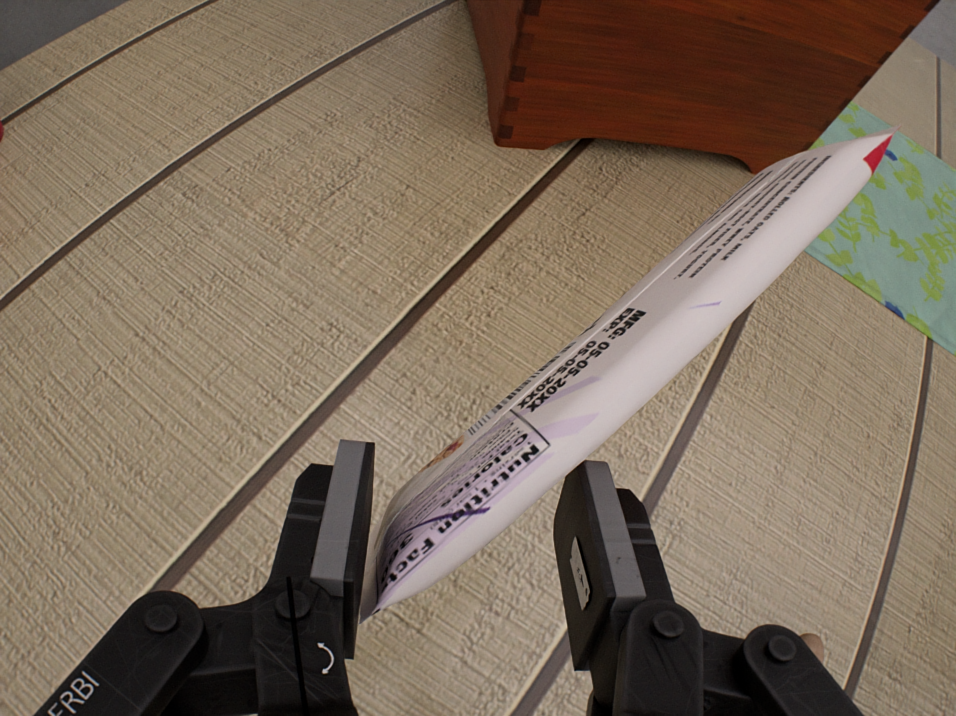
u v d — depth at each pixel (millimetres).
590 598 104
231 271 324
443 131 411
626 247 384
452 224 368
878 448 341
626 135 411
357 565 99
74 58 400
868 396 361
